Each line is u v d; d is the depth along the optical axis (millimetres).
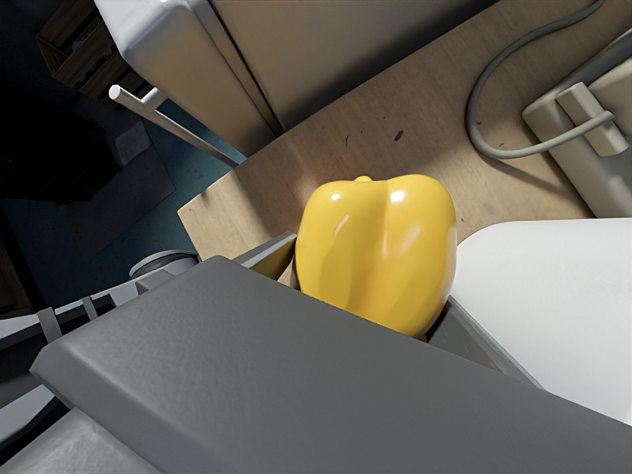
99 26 687
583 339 52
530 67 122
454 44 128
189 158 980
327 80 154
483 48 126
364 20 116
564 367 54
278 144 152
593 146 99
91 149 903
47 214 1170
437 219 58
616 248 57
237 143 171
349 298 68
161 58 82
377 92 139
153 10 70
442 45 130
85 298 235
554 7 117
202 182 977
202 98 111
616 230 63
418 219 59
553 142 105
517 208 130
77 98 1042
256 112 151
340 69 149
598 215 116
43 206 1171
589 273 58
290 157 152
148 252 1057
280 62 116
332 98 181
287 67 123
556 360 56
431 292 61
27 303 1130
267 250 65
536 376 61
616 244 58
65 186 887
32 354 202
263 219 158
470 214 135
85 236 1122
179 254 376
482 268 102
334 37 118
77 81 797
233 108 131
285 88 139
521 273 80
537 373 61
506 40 123
